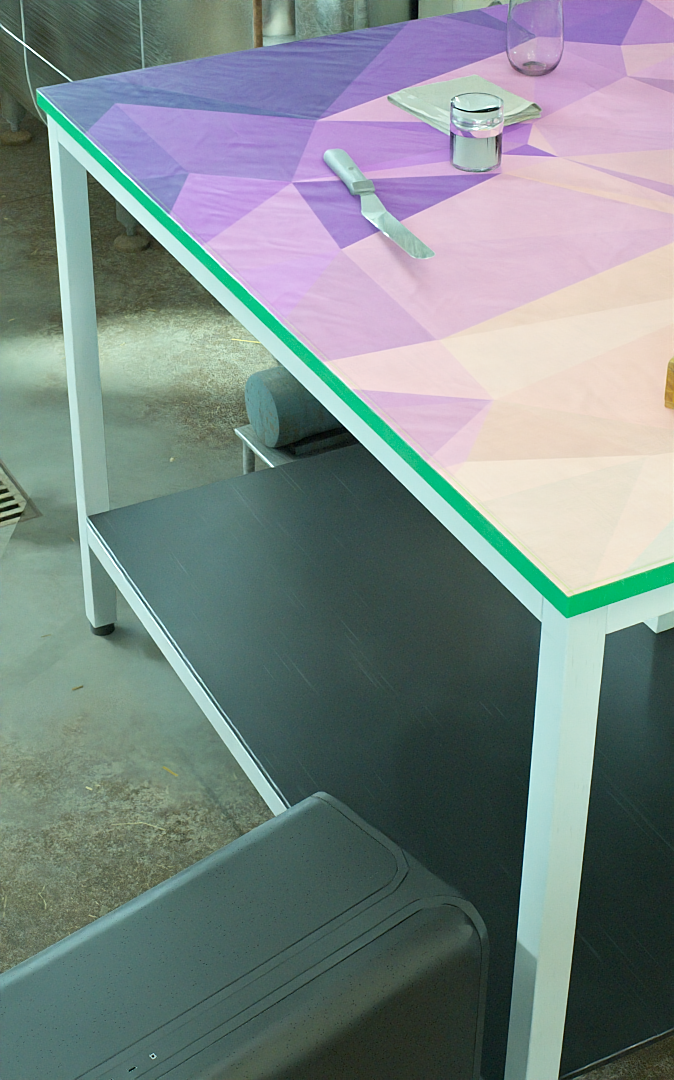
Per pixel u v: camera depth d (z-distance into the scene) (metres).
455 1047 1.709
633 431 1.660
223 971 1.621
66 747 2.656
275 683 2.408
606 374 1.755
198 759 2.620
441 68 2.532
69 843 2.475
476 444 1.653
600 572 1.468
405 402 1.726
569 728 1.523
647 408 1.695
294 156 2.271
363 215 2.103
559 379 1.751
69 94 2.500
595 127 2.318
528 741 2.278
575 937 1.978
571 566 1.478
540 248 2.010
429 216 2.097
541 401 1.716
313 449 3.182
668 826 2.126
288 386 3.122
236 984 1.606
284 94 2.466
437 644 2.465
